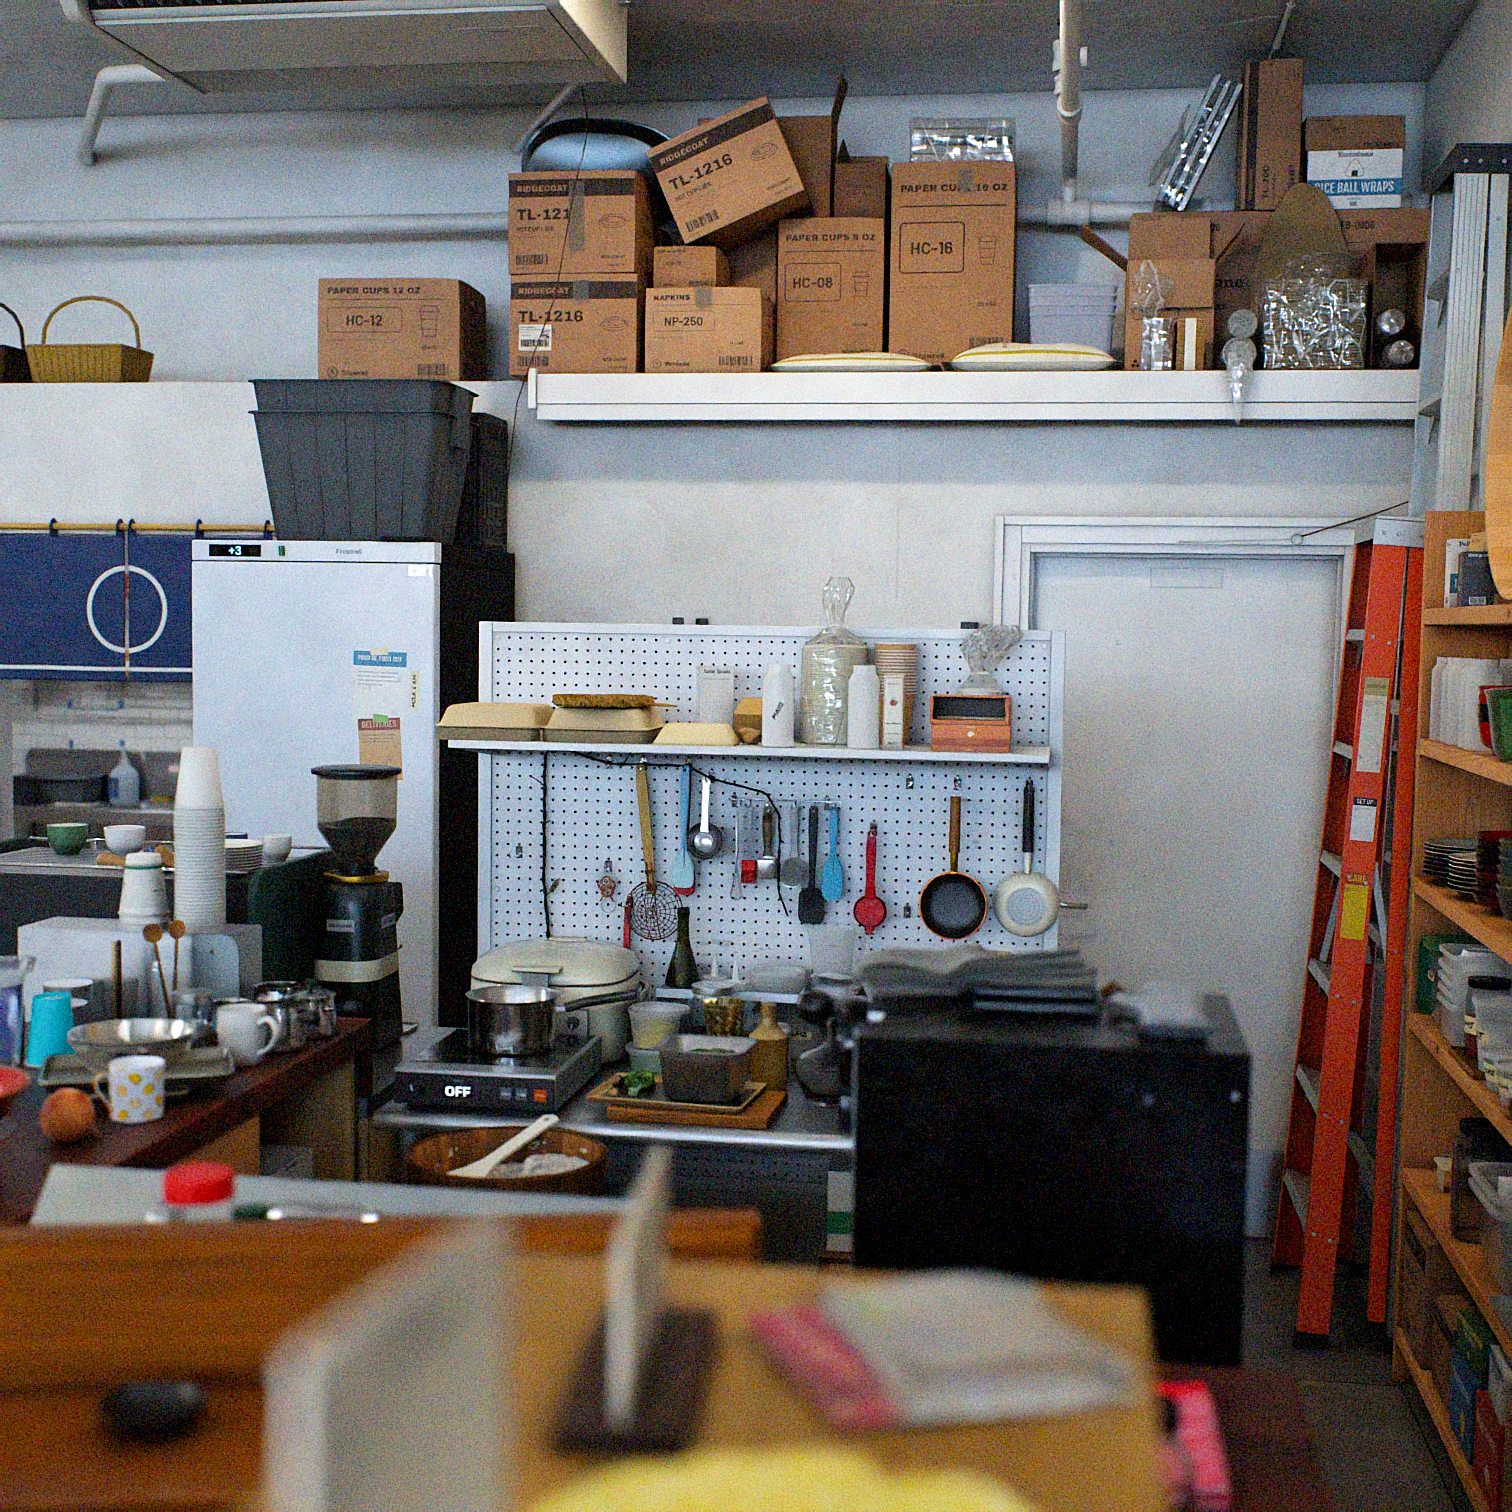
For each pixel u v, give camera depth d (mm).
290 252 6748
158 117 6788
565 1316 1179
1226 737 5782
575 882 4313
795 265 5926
